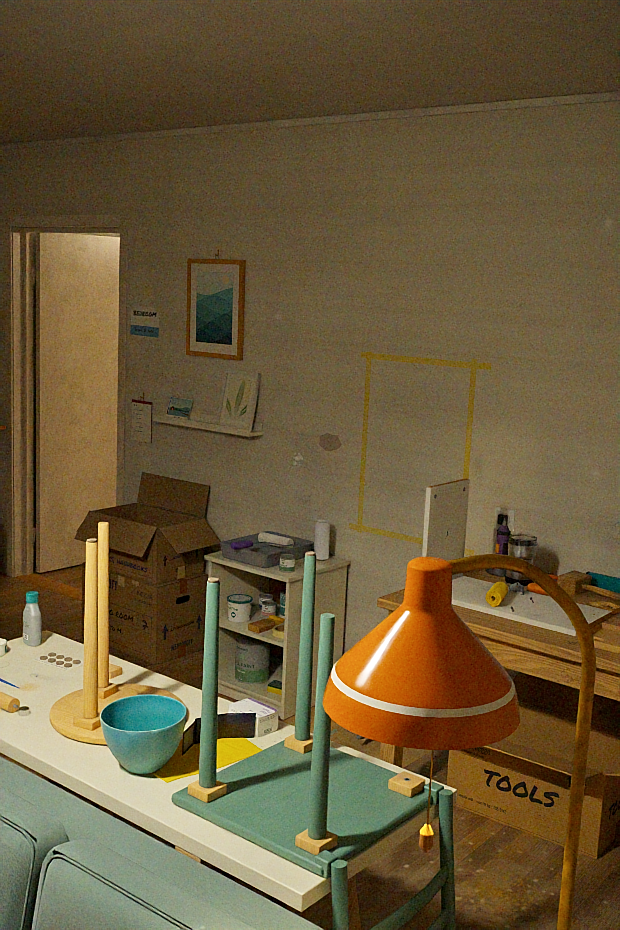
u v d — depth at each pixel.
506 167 3.836
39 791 2.024
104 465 6.451
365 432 4.375
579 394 3.749
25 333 5.916
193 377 4.993
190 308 4.931
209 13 2.759
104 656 2.493
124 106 4.306
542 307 3.804
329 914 2.965
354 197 4.283
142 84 3.803
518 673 3.991
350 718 1.056
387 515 4.350
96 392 6.321
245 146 4.629
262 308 4.667
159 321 5.102
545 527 3.892
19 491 6.060
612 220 3.603
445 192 4.010
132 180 5.117
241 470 4.857
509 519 3.975
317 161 4.384
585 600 3.548
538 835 3.439
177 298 5.005
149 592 4.794
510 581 3.704
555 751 3.758
